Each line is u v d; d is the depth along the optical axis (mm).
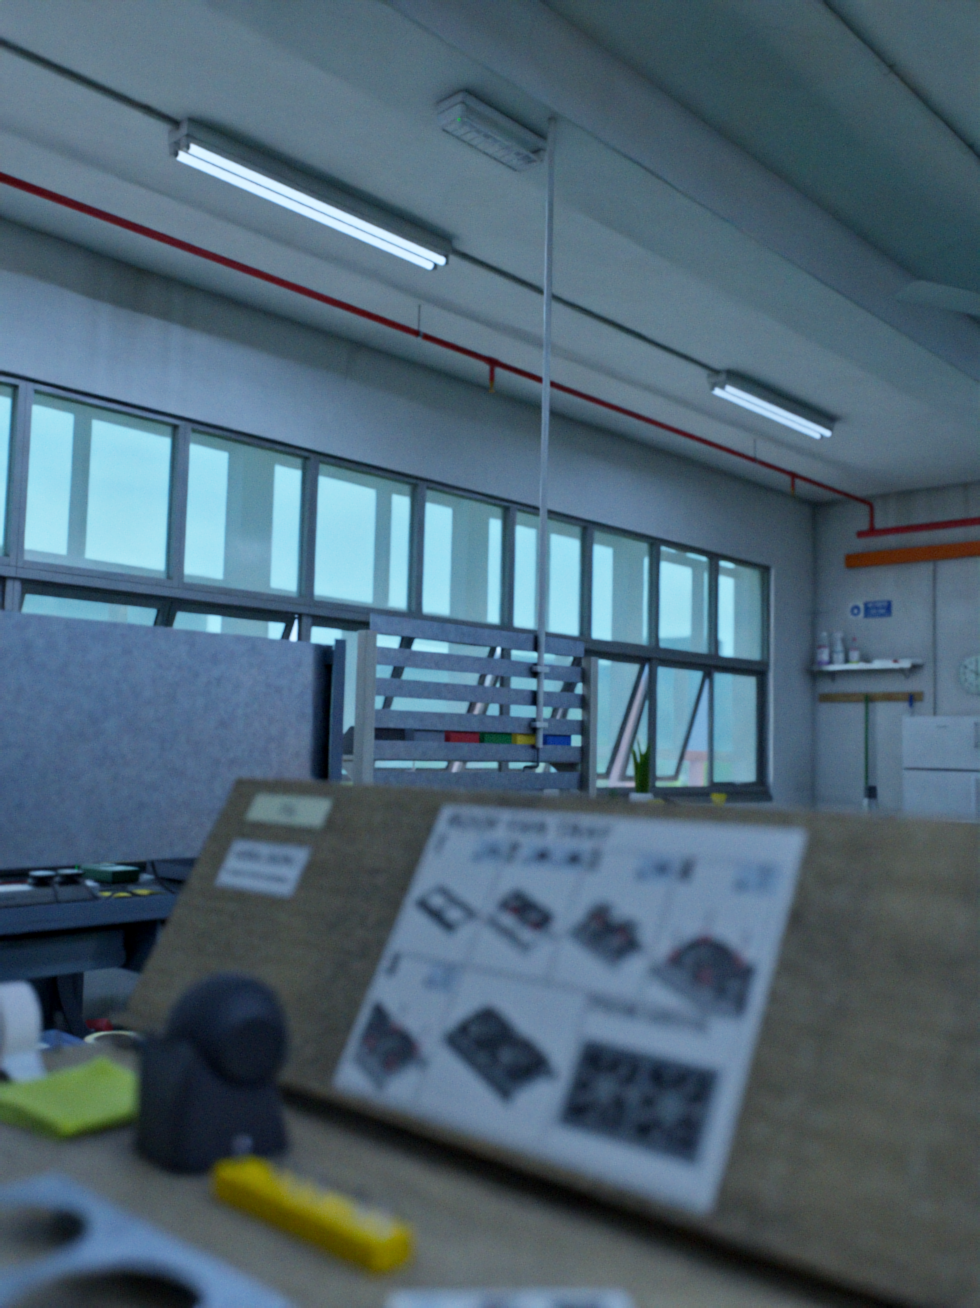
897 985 840
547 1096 967
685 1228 872
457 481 6468
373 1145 1037
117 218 4290
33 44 3459
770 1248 778
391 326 5281
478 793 1222
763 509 8886
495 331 5748
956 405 5843
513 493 6805
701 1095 884
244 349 5461
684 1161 864
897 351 5088
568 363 6197
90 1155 995
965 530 8622
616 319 5550
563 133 3355
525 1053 1004
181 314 5220
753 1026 889
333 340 5856
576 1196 930
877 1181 775
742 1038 889
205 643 2286
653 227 3942
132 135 3966
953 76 3509
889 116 3737
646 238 4028
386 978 1155
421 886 1196
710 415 7088
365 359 6007
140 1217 869
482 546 8611
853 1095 816
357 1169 978
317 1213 829
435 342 5479
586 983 1005
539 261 4911
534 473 6948
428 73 3072
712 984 930
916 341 4977
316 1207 840
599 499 7401
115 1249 744
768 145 3932
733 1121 858
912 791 8077
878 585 9054
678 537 8034
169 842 2212
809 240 4293
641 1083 921
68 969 2144
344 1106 1147
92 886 2243
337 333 5829
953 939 833
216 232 4706
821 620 9362
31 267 4718
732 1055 887
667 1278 789
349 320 5646
